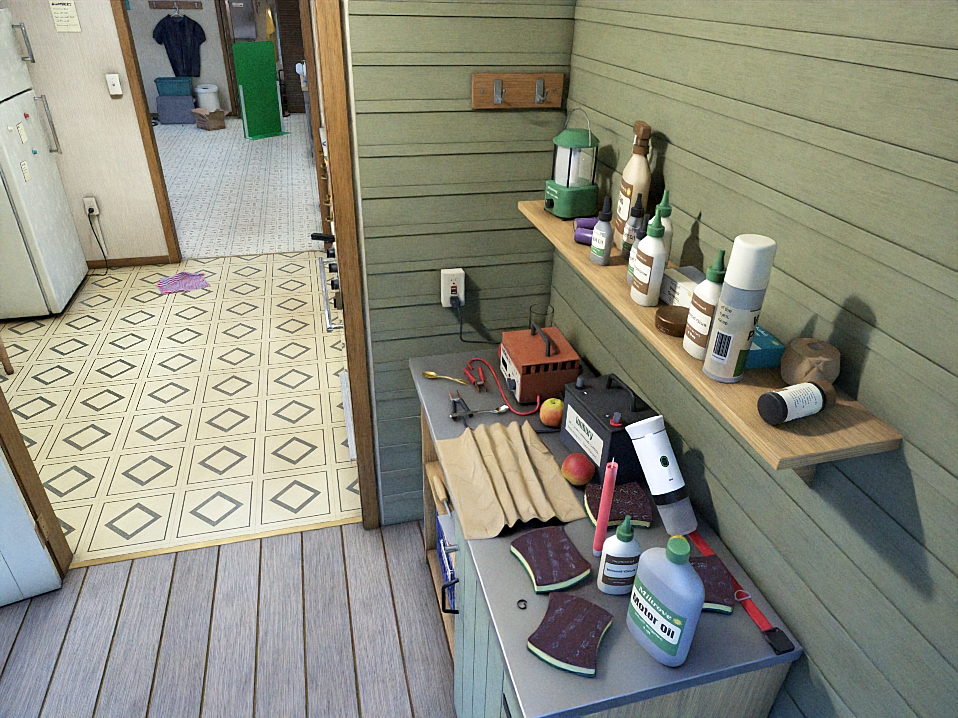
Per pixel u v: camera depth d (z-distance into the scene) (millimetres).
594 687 1010
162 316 3866
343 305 1951
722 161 1165
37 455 2734
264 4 9578
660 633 1025
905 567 872
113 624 2039
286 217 5498
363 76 1643
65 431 2882
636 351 1572
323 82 1620
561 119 1833
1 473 1873
